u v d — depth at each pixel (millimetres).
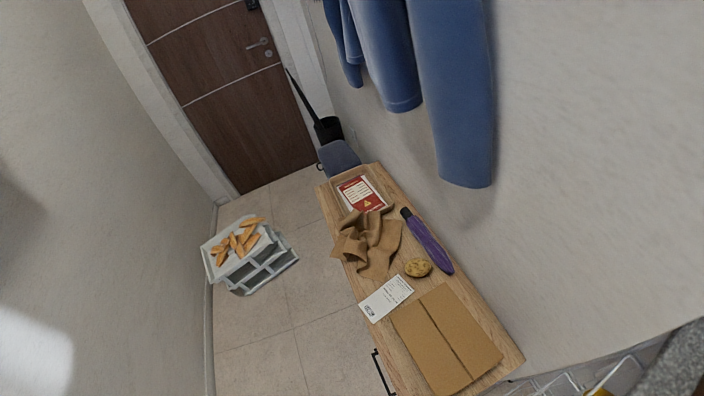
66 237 520
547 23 180
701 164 92
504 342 484
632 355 213
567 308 286
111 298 614
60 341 360
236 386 871
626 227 173
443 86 290
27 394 208
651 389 110
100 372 430
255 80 1443
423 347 446
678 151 108
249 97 1493
